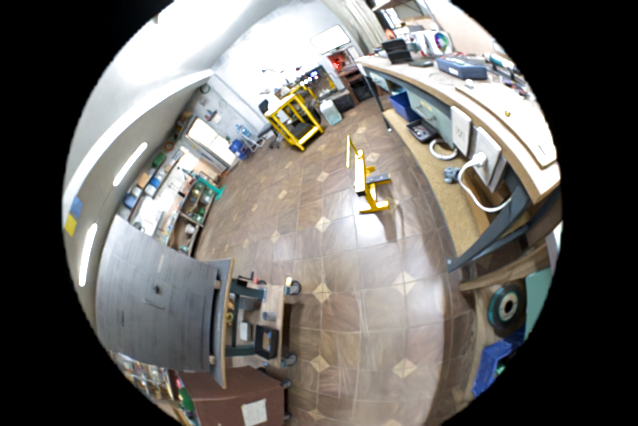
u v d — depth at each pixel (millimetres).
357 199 1264
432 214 835
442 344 398
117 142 637
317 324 905
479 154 167
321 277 1097
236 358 1021
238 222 2306
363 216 1156
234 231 2249
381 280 847
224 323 511
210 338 491
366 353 623
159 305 332
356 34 1248
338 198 1388
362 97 2042
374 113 1747
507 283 213
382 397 351
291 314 1053
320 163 1812
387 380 431
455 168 609
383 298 779
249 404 316
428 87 256
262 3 651
